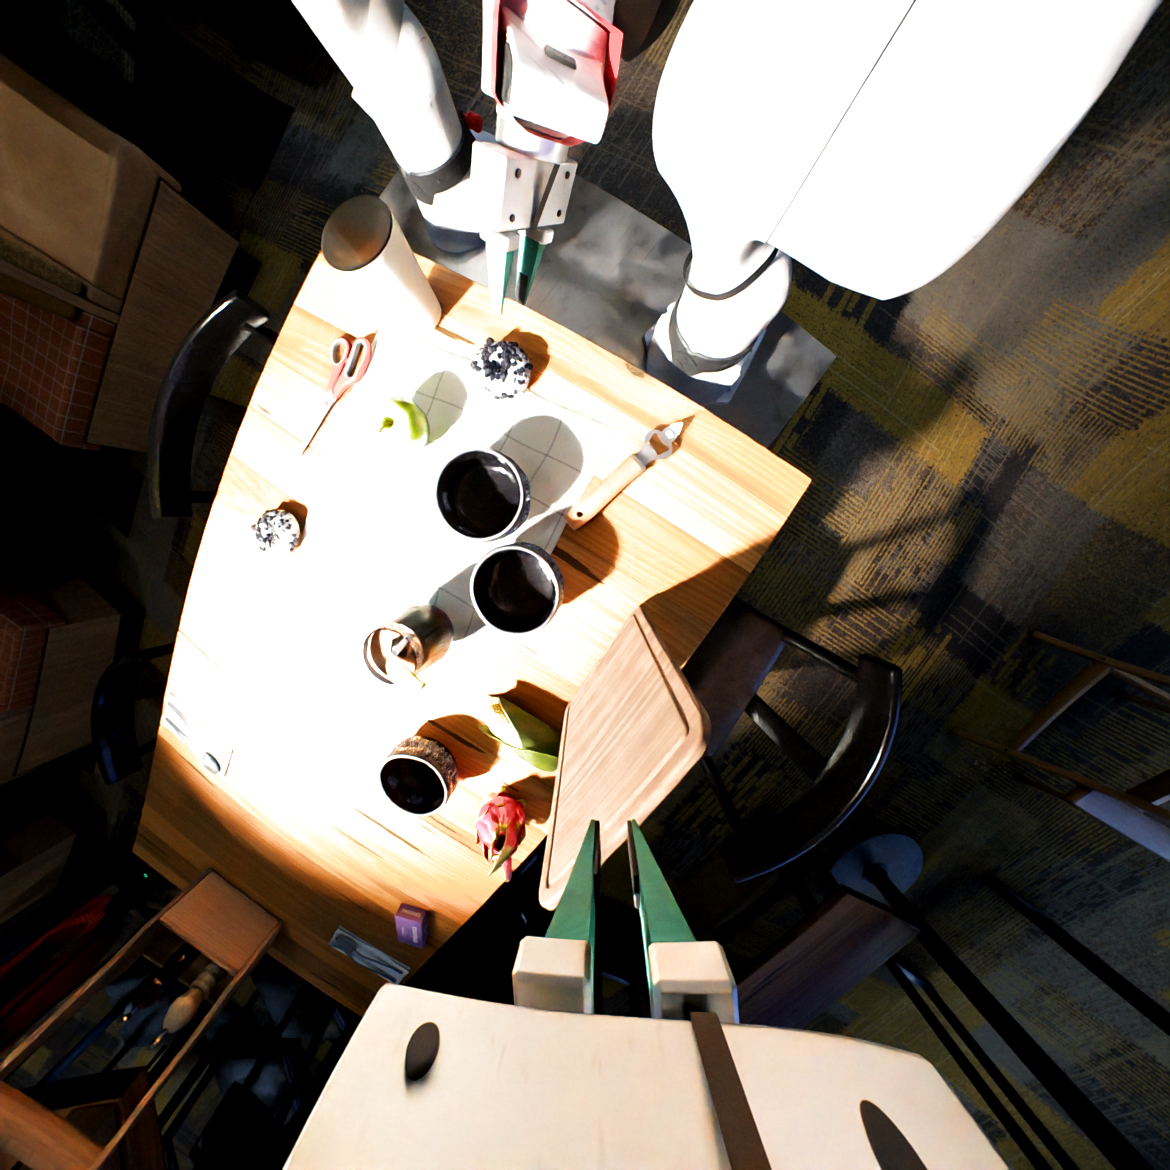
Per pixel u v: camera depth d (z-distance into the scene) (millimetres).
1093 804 778
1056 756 1053
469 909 544
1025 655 1026
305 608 501
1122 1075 1183
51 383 881
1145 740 1012
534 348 416
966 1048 1253
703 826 1258
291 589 500
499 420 432
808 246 193
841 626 1105
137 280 890
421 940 537
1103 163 841
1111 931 1114
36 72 1170
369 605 486
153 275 915
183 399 520
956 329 934
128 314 913
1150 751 1015
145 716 1590
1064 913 1125
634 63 945
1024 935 1156
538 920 629
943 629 1058
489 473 422
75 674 1275
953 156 132
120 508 1420
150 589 1461
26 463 1487
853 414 1019
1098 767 1041
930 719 1100
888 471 1025
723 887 1286
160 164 1188
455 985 857
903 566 1054
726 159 172
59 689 1244
